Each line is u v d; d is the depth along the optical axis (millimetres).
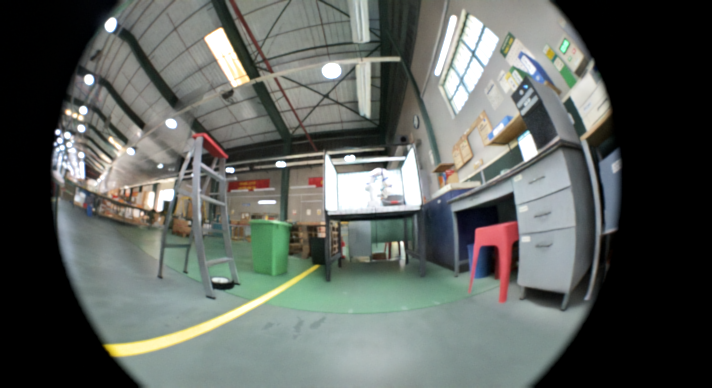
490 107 1333
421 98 3398
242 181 10997
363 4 1184
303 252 3235
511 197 940
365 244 2882
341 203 2702
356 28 1521
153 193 11884
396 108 6447
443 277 1315
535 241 417
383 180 1999
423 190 3684
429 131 3143
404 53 4091
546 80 362
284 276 1759
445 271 1500
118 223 2412
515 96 496
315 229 4125
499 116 1218
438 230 1831
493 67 1055
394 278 1590
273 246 1816
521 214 550
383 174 2014
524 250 486
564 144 250
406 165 2325
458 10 1095
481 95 1436
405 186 2475
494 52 934
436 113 2845
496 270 854
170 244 958
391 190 1979
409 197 2262
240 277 1477
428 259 2200
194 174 1035
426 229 2251
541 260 345
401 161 6063
